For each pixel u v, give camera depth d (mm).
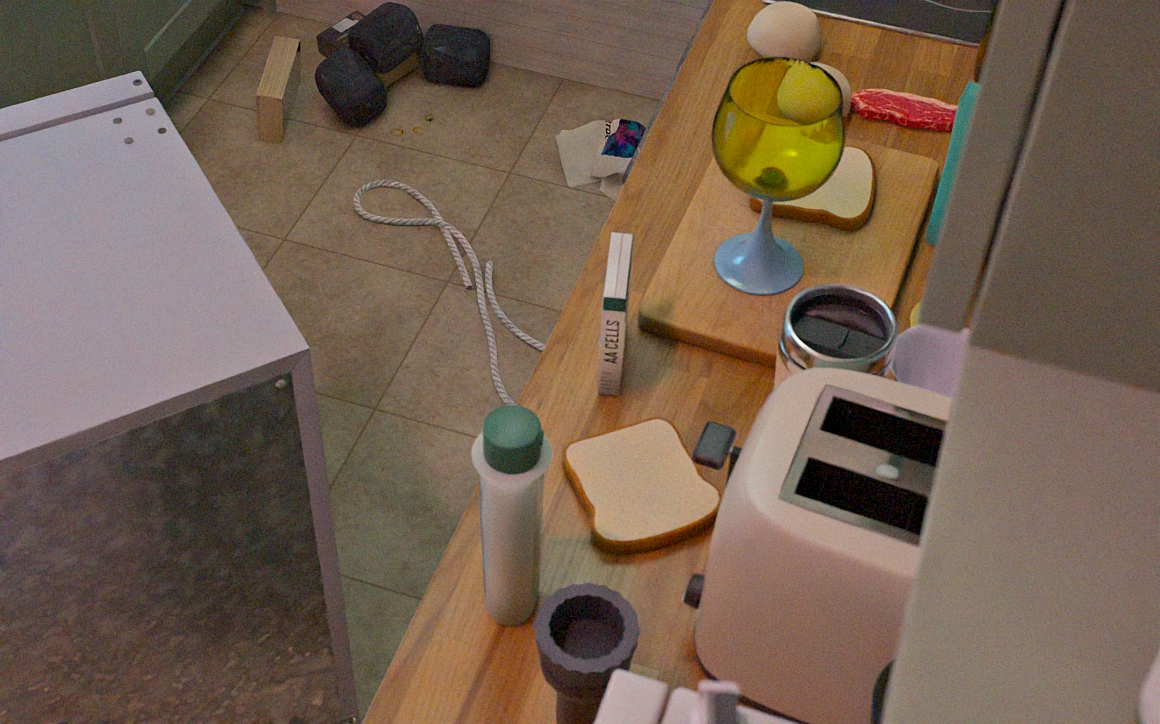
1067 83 498
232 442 1401
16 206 1485
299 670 1689
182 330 1381
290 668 1678
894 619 947
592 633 1017
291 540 1536
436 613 1122
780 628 998
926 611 502
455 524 2310
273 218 2758
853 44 1620
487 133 2944
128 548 1422
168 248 1453
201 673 1602
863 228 1397
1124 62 487
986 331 578
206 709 1647
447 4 3037
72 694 1518
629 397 1271
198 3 2862
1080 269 546
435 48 2976
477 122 2965
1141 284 542
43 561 1377
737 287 1335
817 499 1010
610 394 1269
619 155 2821
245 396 1371
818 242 1382
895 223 1403
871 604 947
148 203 1495
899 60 1603
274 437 1425
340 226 2750
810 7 1654
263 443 1423
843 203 1399
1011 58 522
